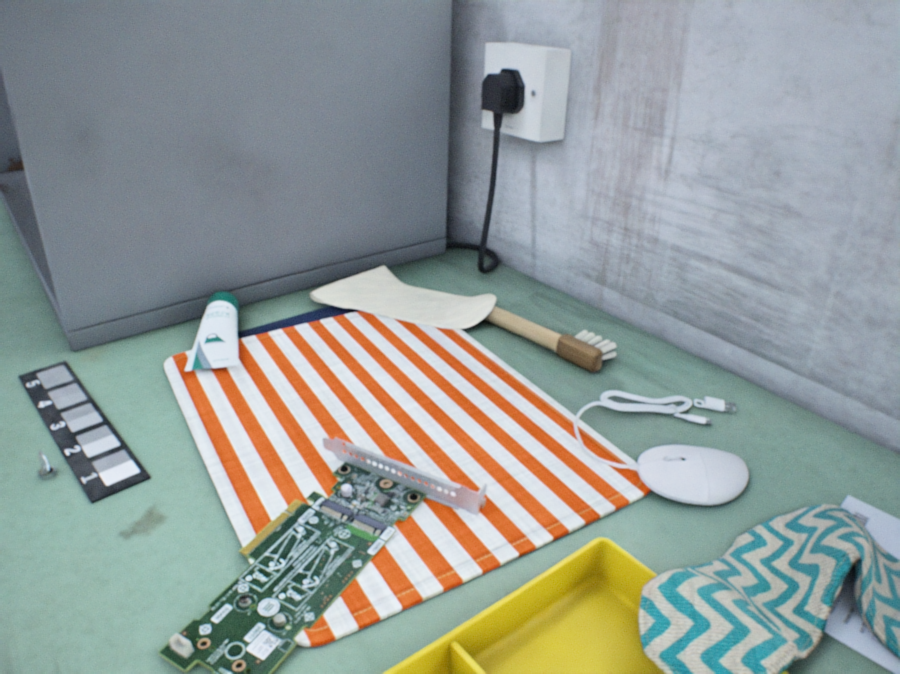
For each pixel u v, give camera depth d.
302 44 0.587
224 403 0.502
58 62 0.474
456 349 0.585
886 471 0.450
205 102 0.556
